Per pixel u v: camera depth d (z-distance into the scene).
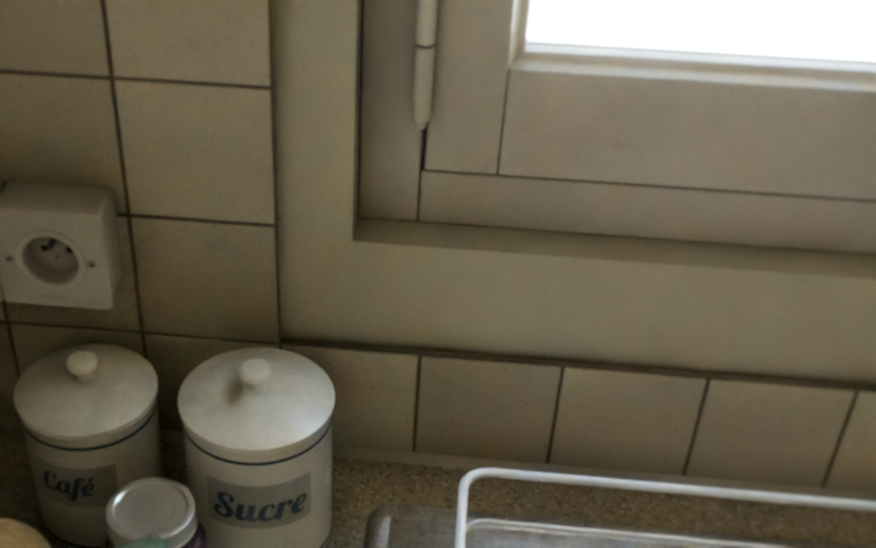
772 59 0.810
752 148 0.837
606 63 0.818
